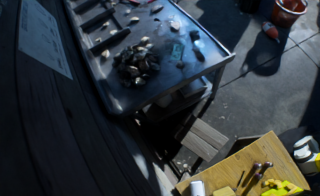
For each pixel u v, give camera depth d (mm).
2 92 281
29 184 231
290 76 1743
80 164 414
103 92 839
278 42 1802
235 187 869
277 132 1604
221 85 1833
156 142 1516
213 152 1234
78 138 485
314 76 1694
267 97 1721
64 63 687
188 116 1337
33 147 296
